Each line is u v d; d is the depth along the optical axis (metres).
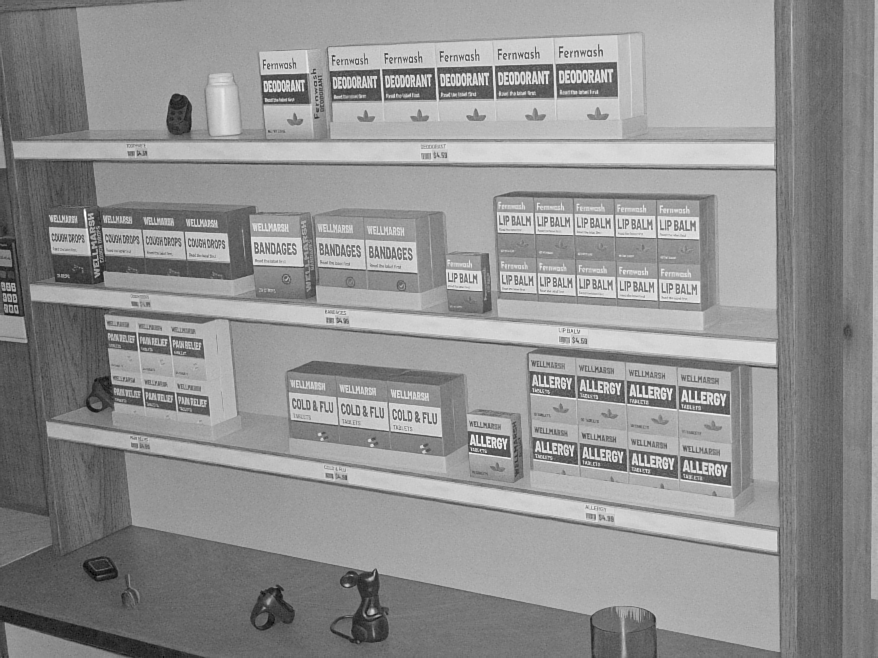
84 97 2.332
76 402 2.363
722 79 1.751
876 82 1.644
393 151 1.838
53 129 2.283
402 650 1.945
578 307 1.763
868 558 1.791
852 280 1.727
